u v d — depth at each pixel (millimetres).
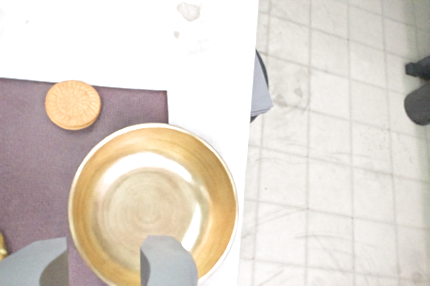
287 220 1277
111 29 350
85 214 284
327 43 1576
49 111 297
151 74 349
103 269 267
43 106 309
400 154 1522
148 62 352
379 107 1561
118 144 294
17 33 321
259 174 1295
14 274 130
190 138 297
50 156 299
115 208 299
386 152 1502
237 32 395
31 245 167
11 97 303
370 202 1406
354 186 1404
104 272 264
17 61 314
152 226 305
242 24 400
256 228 1233
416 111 1546
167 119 340
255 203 1258
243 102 372
